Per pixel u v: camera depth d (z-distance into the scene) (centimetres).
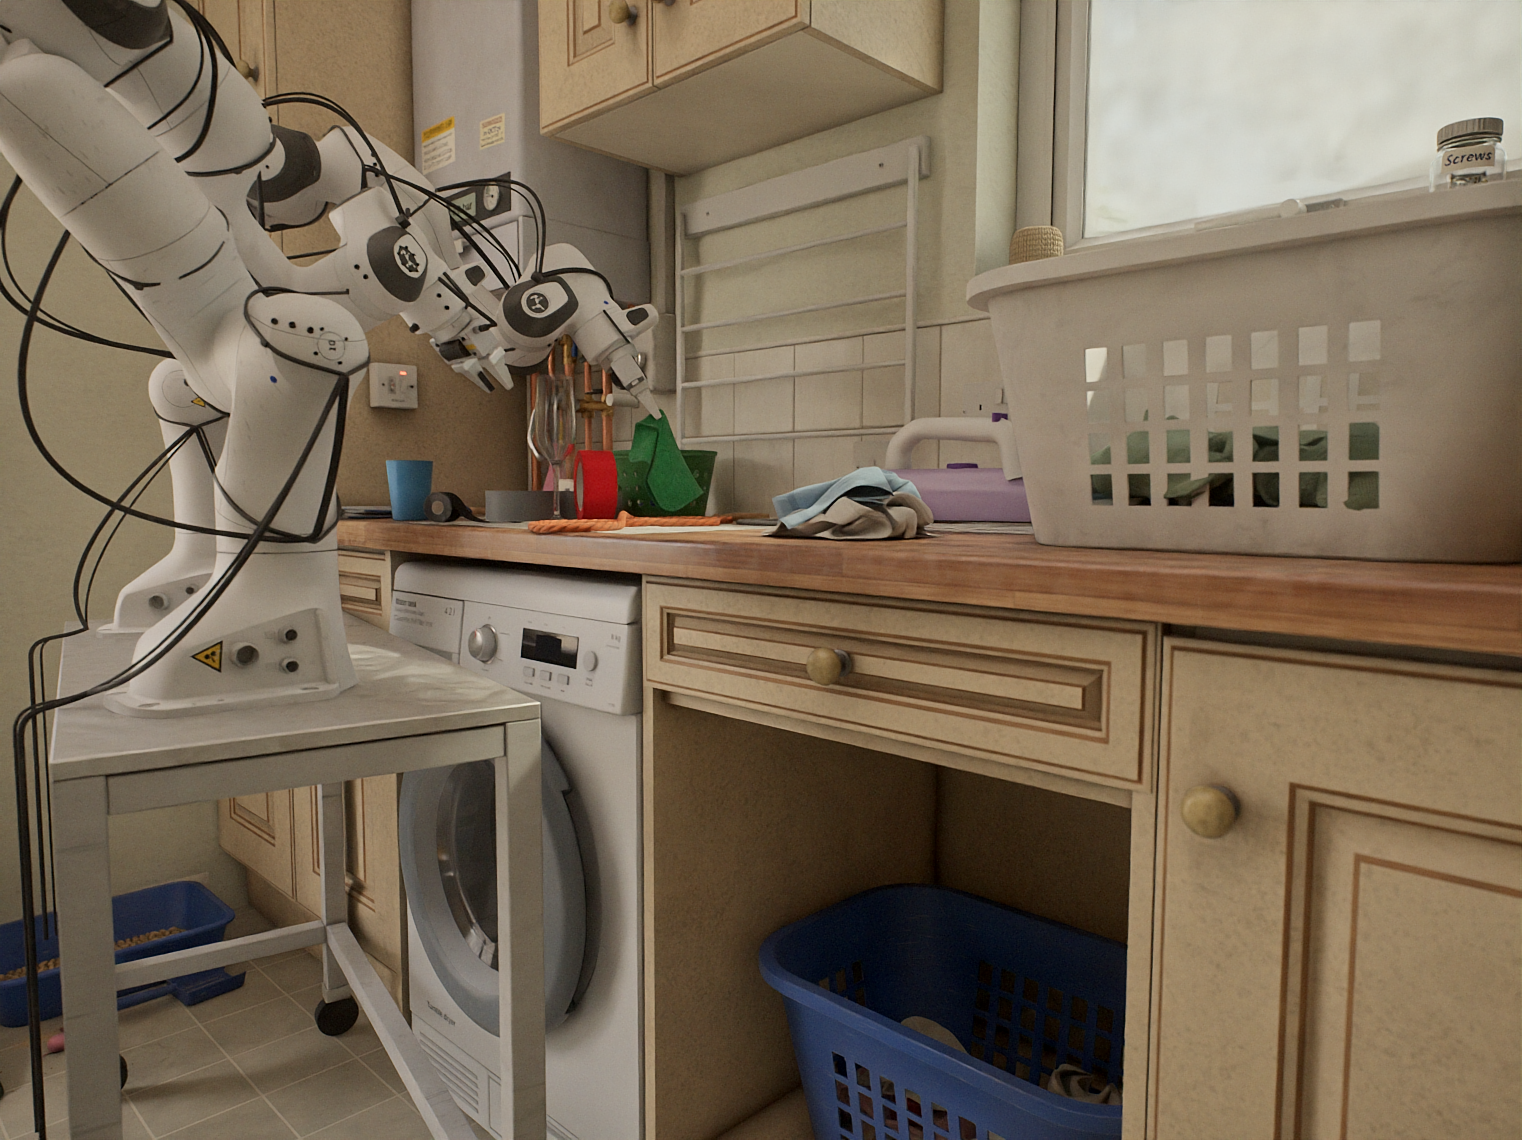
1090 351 113.3
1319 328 102.9
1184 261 79.2
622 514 135.2
